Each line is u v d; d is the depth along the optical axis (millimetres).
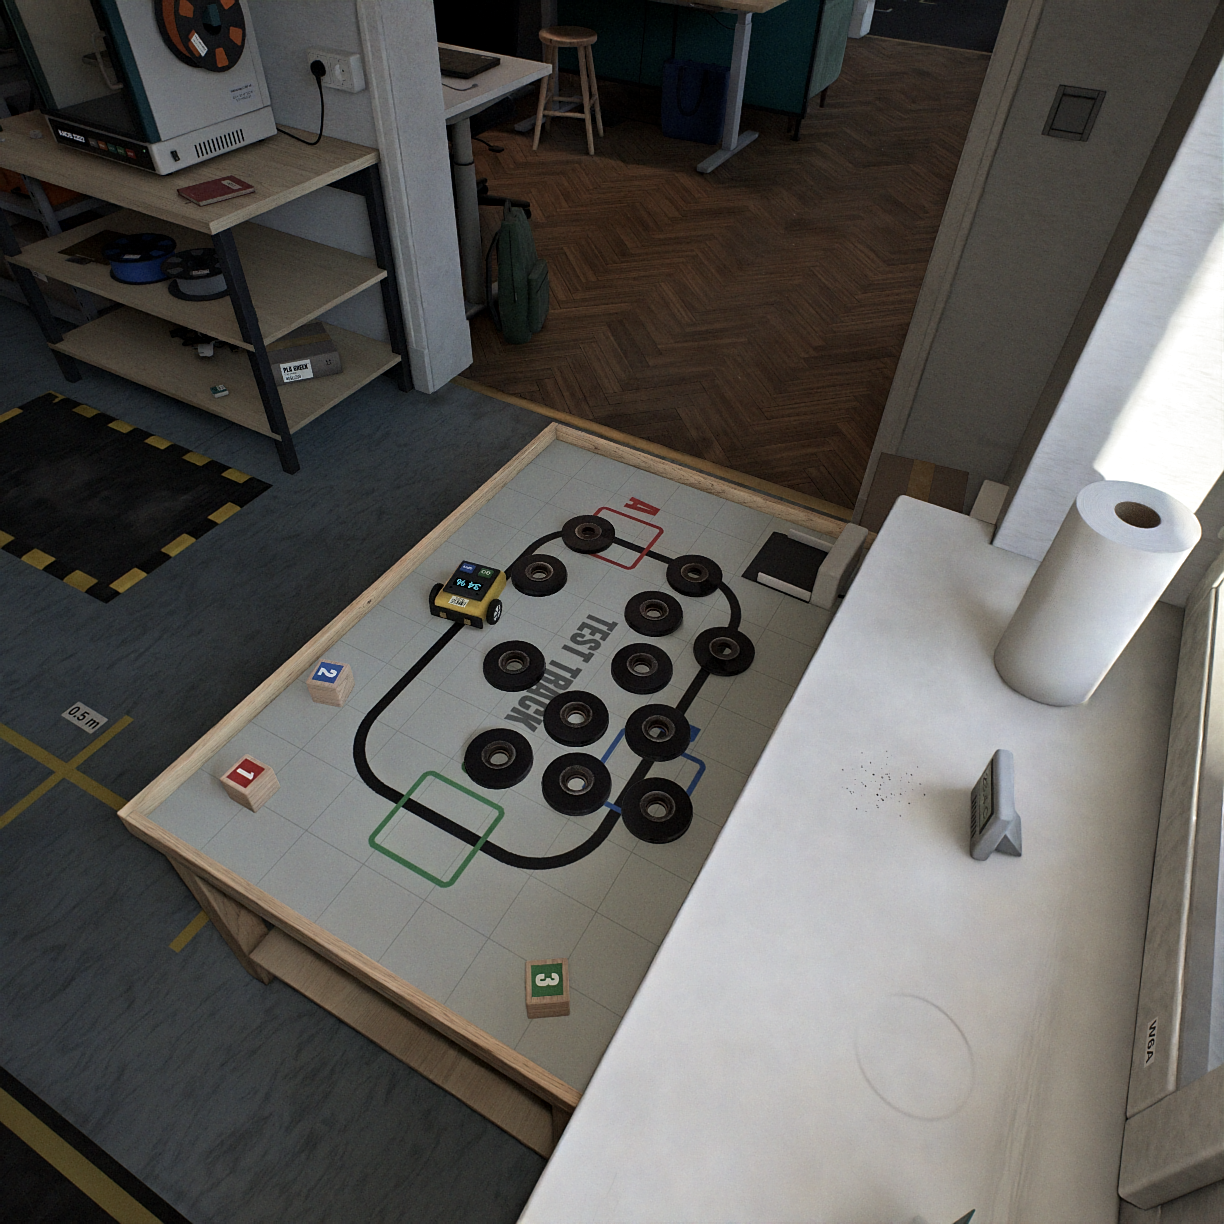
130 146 2152
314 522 2412
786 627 1460
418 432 2735
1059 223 1710
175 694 1975
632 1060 690
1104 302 923
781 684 1371
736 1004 723
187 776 1216
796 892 794
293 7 2257
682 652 1413
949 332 1945
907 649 1012
